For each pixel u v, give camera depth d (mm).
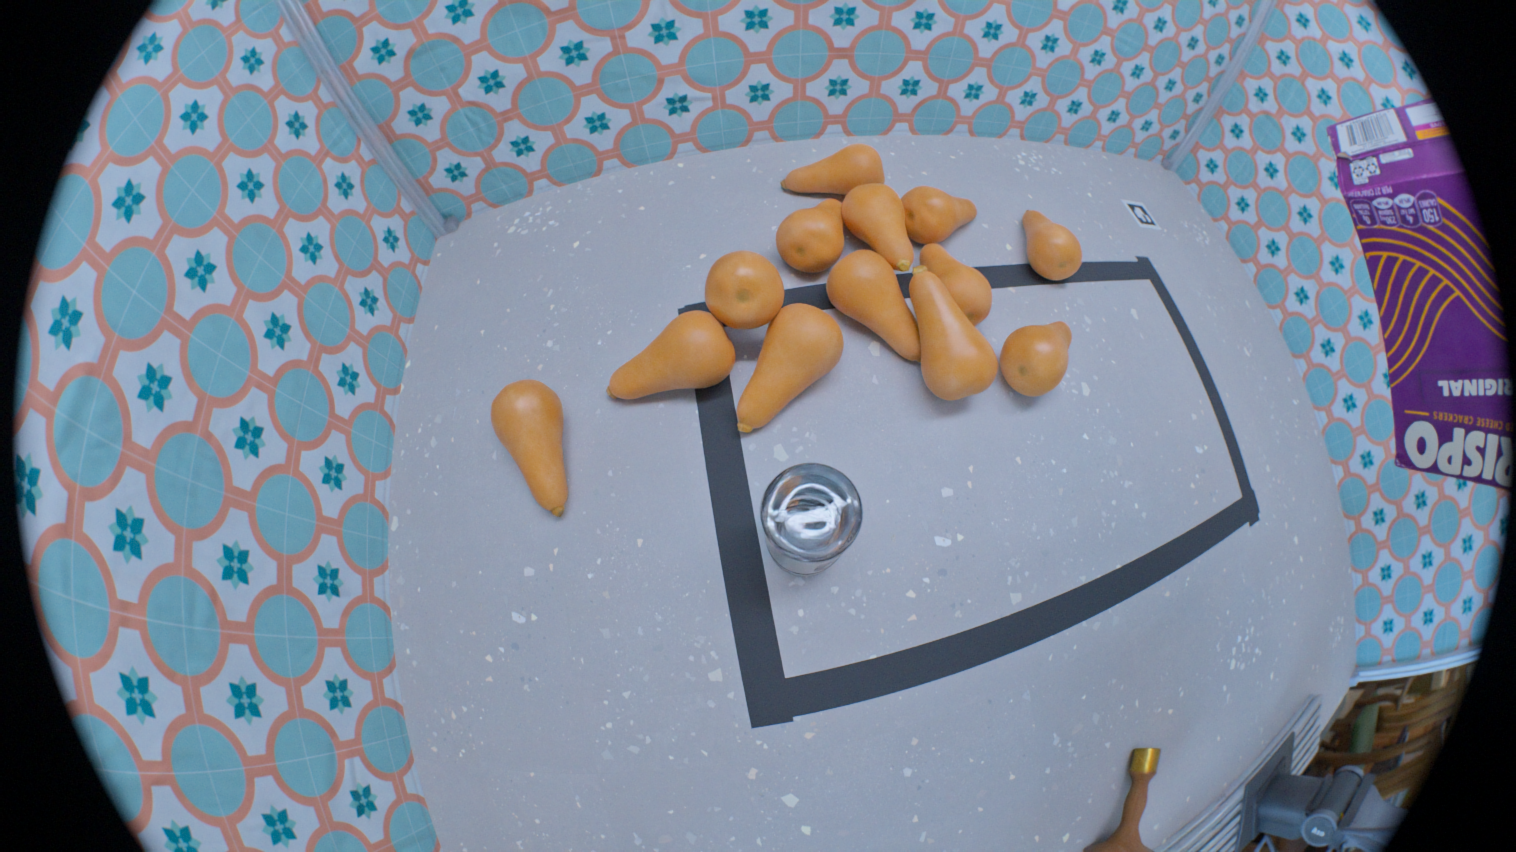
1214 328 420
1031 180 507
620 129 460
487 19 268
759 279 330
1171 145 511
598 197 502
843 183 447
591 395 401
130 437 74
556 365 414
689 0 318
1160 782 238
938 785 273
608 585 340
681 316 353
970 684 302
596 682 312
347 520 301
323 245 282
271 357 224
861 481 366
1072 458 365
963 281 355
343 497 301
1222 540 322
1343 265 243
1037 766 269
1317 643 244
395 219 403
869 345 411
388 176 376
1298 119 214
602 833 262
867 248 454
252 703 131
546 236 482
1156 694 276
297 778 136
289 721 158
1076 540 338
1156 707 271
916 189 410
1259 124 304
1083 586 323
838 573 340
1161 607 307
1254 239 426
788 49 396
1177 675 279
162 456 104
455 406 403
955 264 373
